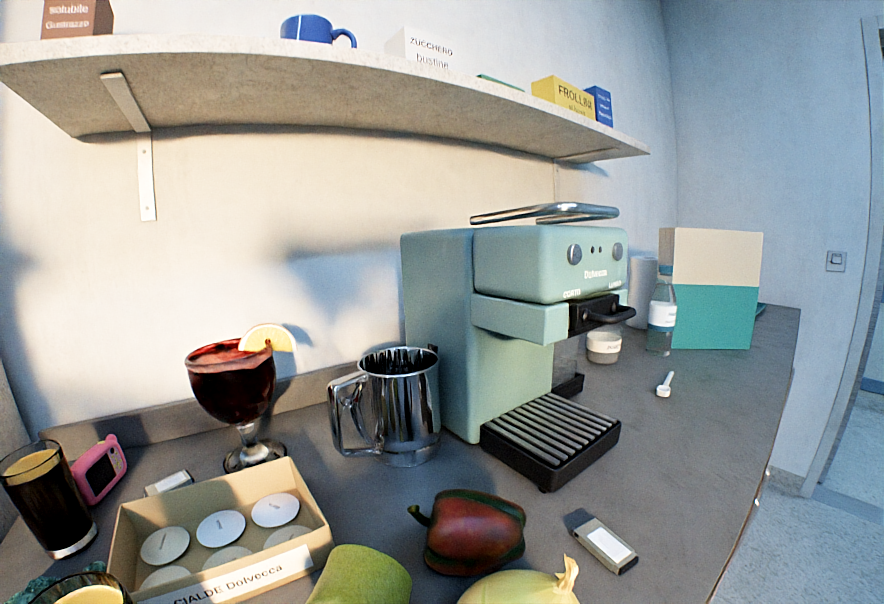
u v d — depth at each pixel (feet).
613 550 0.828
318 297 2.016
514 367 1.500
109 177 1.263
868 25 1.823
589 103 2.434
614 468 1.238
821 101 2.630
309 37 1.223
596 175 3.353
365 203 2.068
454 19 2.122
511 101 1.586
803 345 3.484
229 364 1.136
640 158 3.892
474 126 2.025
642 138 3.876
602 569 0.800
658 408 1.638
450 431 1.638
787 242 3.505
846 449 3.987
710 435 1.323
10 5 0.731
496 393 1.466
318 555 0.856
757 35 3.001
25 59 0.530
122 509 0.825
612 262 1.170
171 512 0.941
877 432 4.061
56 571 0.646
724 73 3.603
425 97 1.524
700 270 2.277
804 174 3.100
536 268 0.995
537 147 2.552
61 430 1.177
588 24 2.974
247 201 1.689
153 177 1.390
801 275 3.407
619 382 2.003
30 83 0.628
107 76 0.765
